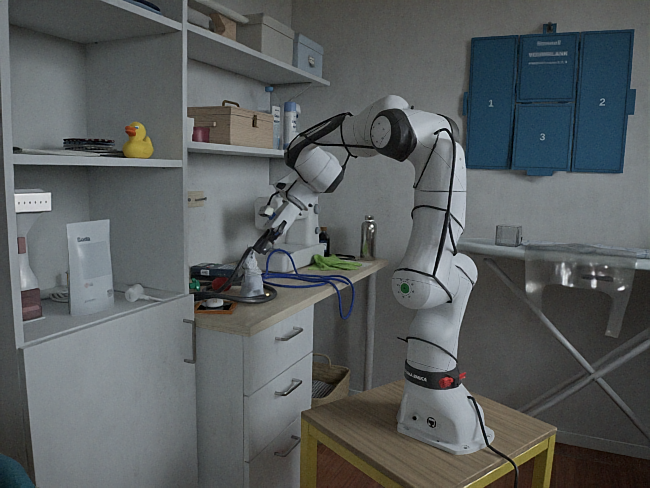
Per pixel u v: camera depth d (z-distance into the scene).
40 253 1.321
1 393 0.949
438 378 1.084
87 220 1.454
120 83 1.352
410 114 1.083
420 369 1.103
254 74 2.128
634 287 2.021
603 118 1.981
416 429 1.100
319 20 2.435
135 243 1.397
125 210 1.398
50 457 0.972
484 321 2.288
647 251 1.766
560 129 2.044
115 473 1.136
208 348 1.378
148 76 1.310
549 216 2.124
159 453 1.271
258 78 2.221
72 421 1.017
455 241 1.051
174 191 1.319
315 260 2.146
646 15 1.886
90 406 1.058
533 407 2.243
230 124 1.722
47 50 1.285
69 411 1.008
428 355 1.088
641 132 1.945
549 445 1.125
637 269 1.644
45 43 1.277
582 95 2.002
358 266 2.181
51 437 0.972
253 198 2.317
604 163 2.000
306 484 1.196
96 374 1.067
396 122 1.057
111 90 1.368
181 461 1.356
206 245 2.026
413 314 2.422
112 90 1.367
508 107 2.123
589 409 2.146
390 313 2.469
